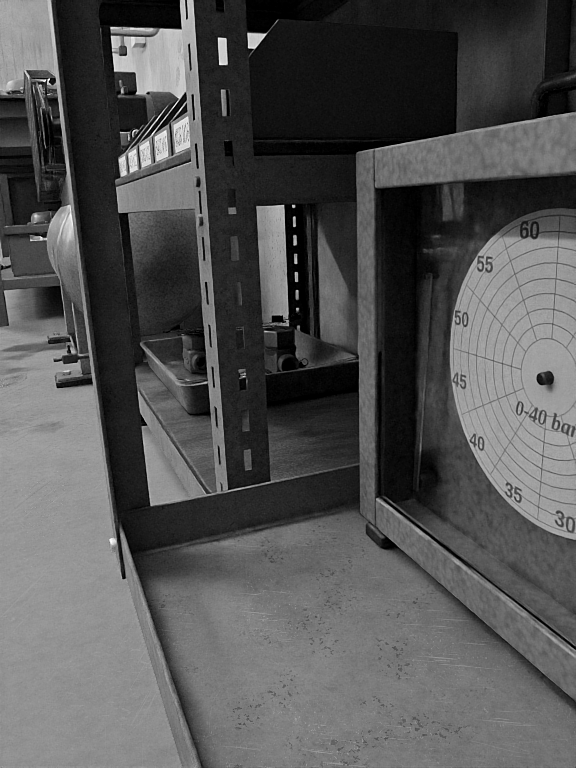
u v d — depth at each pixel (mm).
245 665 392
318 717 349
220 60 1693
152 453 1104
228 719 350
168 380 1001
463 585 418
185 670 390
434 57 581
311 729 341
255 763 321
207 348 576
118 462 503
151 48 2453
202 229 534
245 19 485
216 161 504
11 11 4750
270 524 566
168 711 342
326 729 340
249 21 1169
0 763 481
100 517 878
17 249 2525
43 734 508
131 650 606
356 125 569
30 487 985
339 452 756
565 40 563
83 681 567
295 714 352
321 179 543
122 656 598
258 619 436
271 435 822
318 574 487
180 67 2087
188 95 517
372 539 531
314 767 317
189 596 466
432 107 593
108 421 492
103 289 467
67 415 1334
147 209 772
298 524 565
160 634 425
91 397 1457
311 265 1302
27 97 1740
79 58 423
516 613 370
